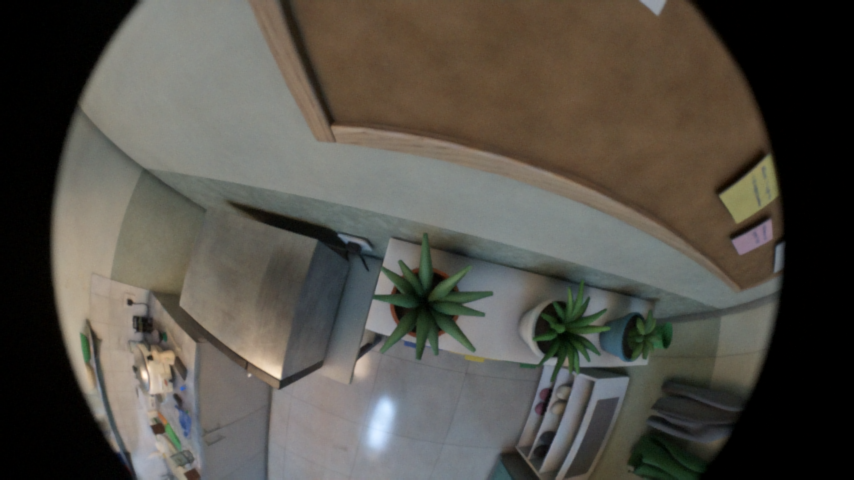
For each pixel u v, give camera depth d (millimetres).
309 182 317
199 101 144
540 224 258
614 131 87
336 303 694
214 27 63
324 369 662
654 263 233
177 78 99
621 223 188
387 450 1174
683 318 504
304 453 1121
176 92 119
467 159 152
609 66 56
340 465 1108
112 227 323
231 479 505
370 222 431
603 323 416
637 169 101
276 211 548
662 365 540
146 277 584
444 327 296
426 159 204
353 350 685
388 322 432
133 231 477
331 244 800
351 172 261
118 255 375
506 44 71
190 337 562
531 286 449
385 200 317
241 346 414
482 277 457
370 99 127
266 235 497
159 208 646
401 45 85
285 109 165
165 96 118
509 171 150
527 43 67
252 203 536
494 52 78
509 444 1162
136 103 102
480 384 1330
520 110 106
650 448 271
